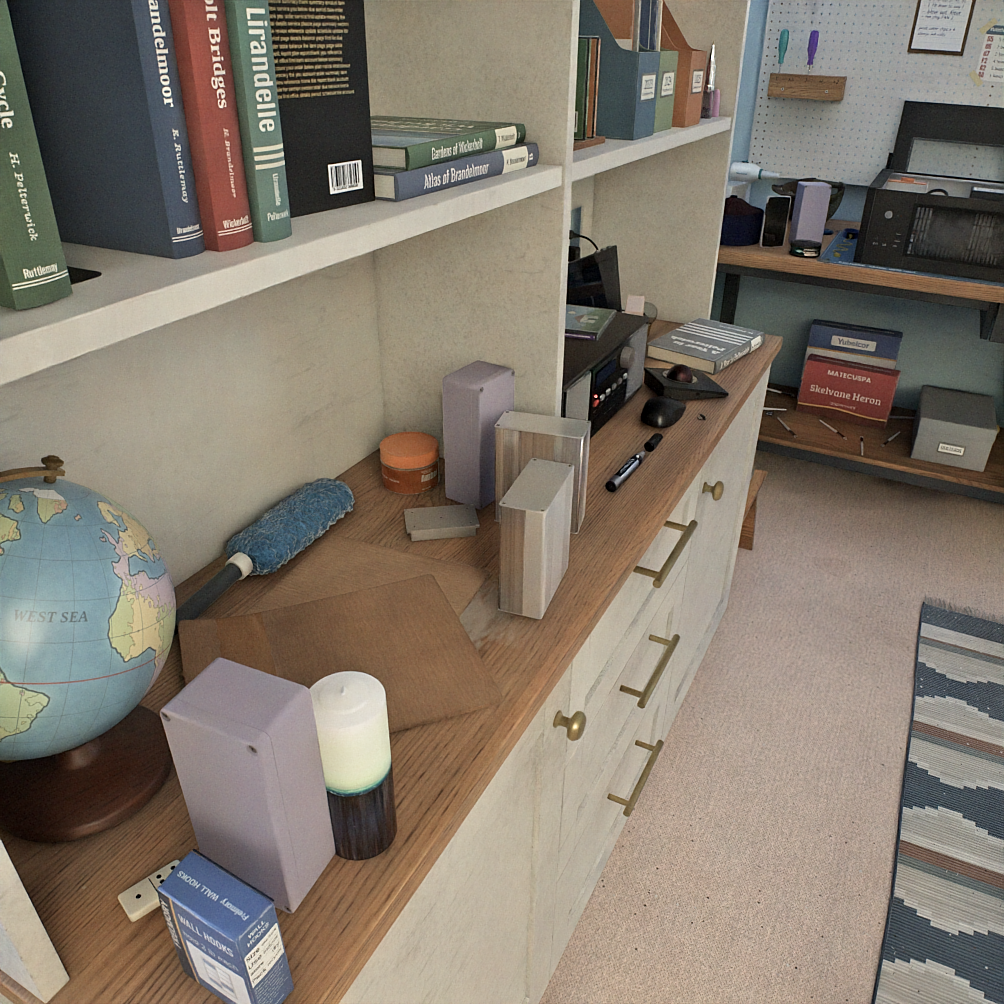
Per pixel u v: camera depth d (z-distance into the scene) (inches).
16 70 15.83
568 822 42.87
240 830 21.68
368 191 28.15
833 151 104.27
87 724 22.11
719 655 80.27
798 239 90.29
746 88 106.50
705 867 59.67
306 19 23.97
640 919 56.05
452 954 32.04
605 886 58.27
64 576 20.91
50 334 16.59
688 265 67.49
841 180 105.35
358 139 27.07
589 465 46.99
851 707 74.13
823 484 110.91
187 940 19.76
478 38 35.73
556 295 39.59
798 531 100.37
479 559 38.59
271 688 21.13
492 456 41.85
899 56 96.29
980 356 107.69
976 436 94.89
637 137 46.20
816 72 101.14
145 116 19.51
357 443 46.47
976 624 84.43
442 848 25.83
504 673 31.81
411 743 28.62
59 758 26.05
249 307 36.32
